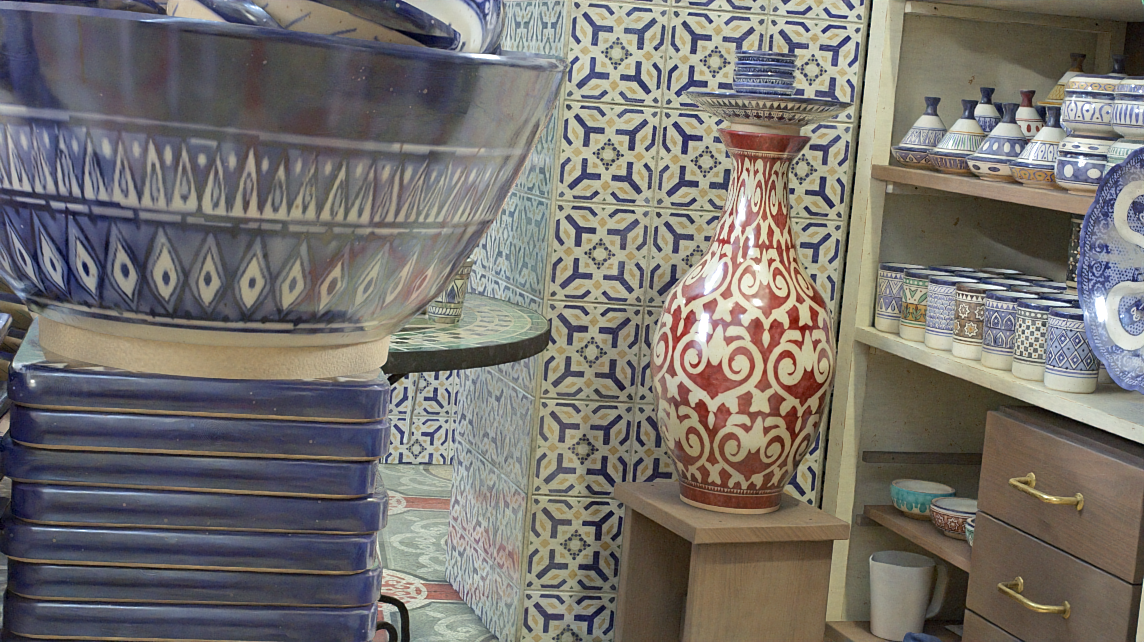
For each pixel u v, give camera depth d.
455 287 2.471
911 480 2.914
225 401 0.545
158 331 0.536
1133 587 2.188
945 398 2.991
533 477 2.905
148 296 0.524
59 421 0.537
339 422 0.554
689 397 2.547
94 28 0.483
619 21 2.825
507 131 0.544
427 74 0.508
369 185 0.516
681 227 2.883
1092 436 2.333
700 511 2.591
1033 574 2.386
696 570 2.527
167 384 0.541
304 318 0.538
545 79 0.551
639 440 2.921
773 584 2.577
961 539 2.747
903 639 2.782
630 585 2.730
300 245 0.518
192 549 0.551
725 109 2.529
